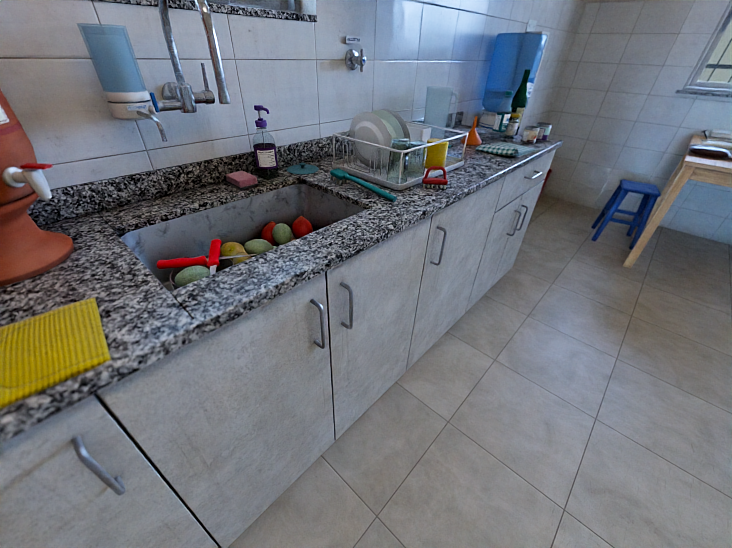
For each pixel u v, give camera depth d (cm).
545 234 269.6
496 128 156.0
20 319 49.0
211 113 91.4
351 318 77.7
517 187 143.8
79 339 45.5
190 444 60.5
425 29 139.8
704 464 119.8
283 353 69.7
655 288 211.0
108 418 46.1
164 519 64.0
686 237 273.3
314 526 100.6
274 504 105.1
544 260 235.4
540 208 315.0
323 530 99.8
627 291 207.3
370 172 111.5
